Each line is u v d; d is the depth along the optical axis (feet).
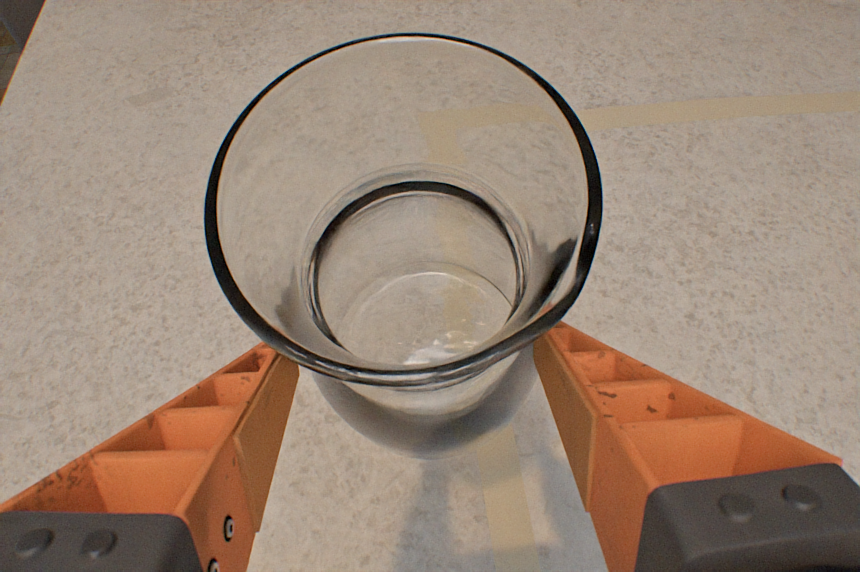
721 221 1.640
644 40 2.060
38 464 1.341
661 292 1.529
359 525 1.258
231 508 0.304
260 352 0.429
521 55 2.034
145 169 1.818
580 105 1.897
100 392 1.436
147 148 1.865
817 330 1.452
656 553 0.236
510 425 1.359
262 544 1.243
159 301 1.567
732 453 0.299
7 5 5.473
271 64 2.055
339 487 1.301
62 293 1.591
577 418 0.345
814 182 1.705
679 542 0.218
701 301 1.510
